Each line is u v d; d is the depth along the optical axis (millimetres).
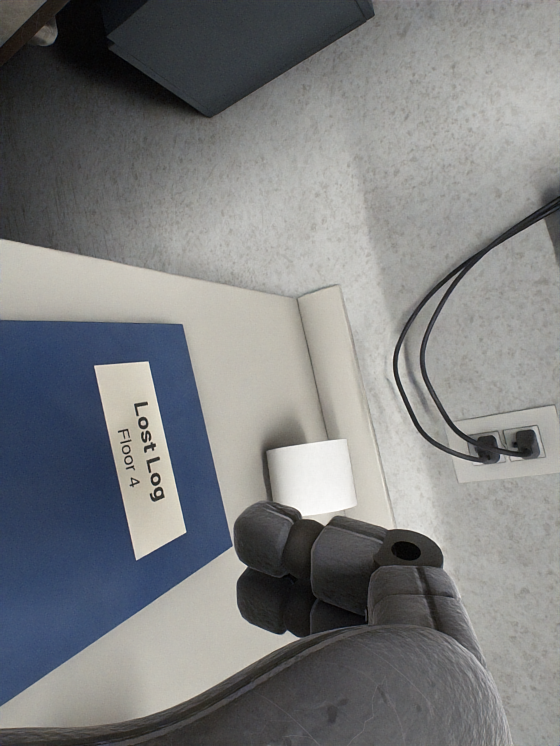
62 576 253
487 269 518
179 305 411
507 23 499
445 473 547
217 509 372
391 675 52
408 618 88
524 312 501
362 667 52
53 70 869
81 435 283
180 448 352
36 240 910
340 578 108
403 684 51
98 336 310
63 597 251
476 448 536
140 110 764
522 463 502
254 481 446
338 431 595
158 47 544
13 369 256
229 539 376
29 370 264
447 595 94
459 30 523
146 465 320
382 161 571
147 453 323
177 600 334
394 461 577
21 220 932
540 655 504
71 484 270
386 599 93
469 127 521
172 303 403
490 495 524
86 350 300
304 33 570
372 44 572
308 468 422
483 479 522
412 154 553
